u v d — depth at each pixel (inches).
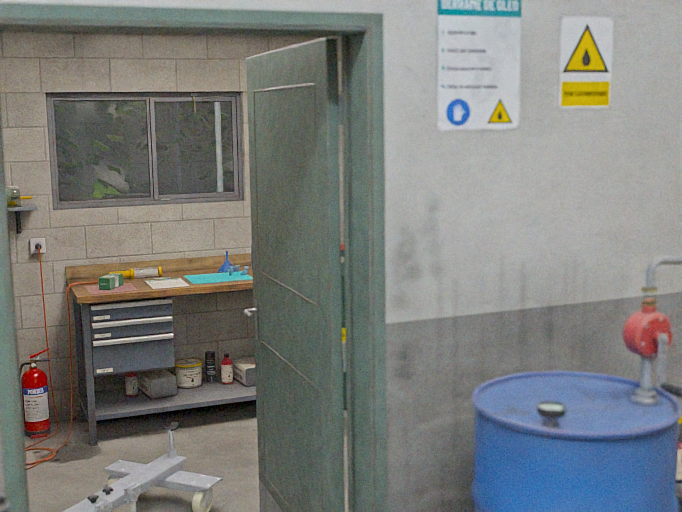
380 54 108.08
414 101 110.89
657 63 123.47
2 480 98.91
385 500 116.68
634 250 126.35
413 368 115.92
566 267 122.52
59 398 224.60
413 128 111.34
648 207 126.23
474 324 118.39
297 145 128.37
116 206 225.49
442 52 111.32
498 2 113.22
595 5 118.58
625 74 121.79
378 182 110.25
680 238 129.07
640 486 95.98
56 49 213.33
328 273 119.46
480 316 118.56
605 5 119.14
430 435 118.21
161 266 228.87
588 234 123.11
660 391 107.80
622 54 121.17
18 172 213.93
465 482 121.22
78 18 95.05
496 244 117.97
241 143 235.04
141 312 207.60
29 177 214.99
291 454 141.91
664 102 124.80
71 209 220.86
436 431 118.47
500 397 108.21
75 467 194.88
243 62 230.15
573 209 121.66
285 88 131.88
